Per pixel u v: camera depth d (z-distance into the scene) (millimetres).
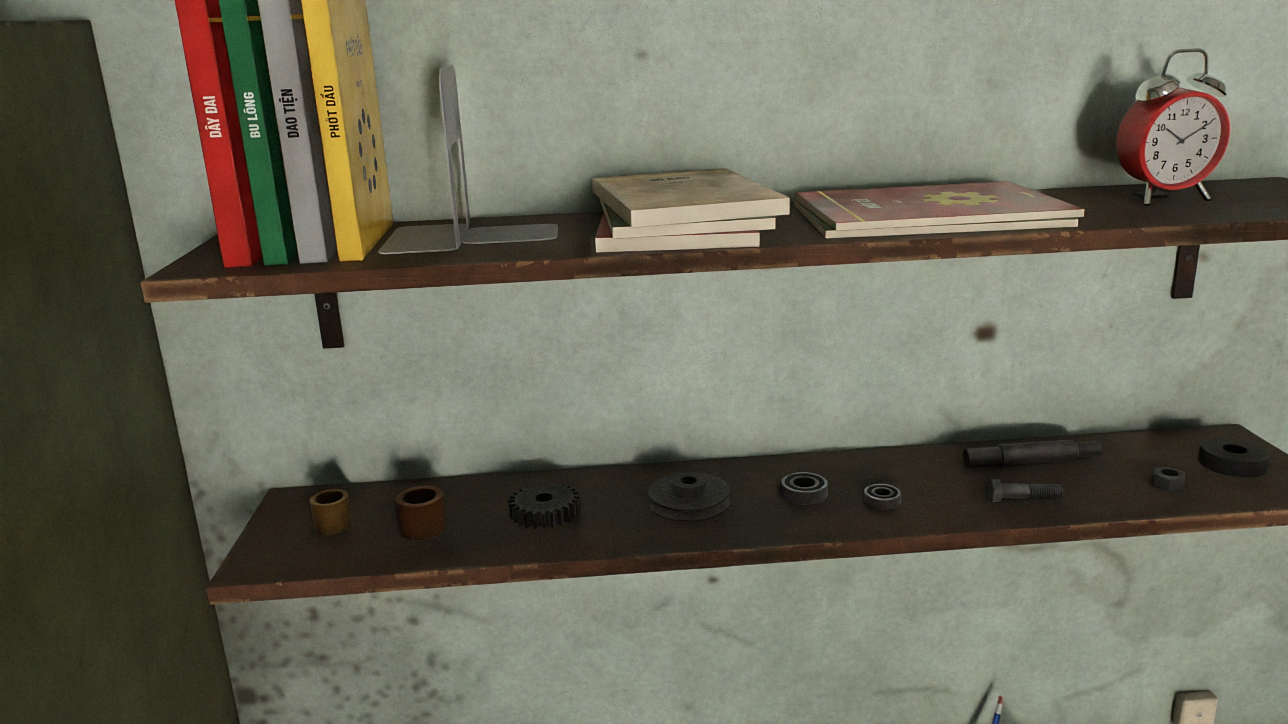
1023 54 1092
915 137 1112
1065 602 1333
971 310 1185
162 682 1075
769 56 1071
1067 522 1039
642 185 1013
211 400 1149
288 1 845
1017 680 1369
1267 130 1141
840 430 1224
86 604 928
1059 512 1060
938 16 1071
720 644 1312
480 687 1305
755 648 1319
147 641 1046
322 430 1171
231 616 1243
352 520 1101
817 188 1123
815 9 1059
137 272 1075
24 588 831
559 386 1176
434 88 1056
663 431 1206
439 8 1030
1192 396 1246
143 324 1082
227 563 1023
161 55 1024
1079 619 1344
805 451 1229
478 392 1171
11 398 829
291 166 889
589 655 1302
